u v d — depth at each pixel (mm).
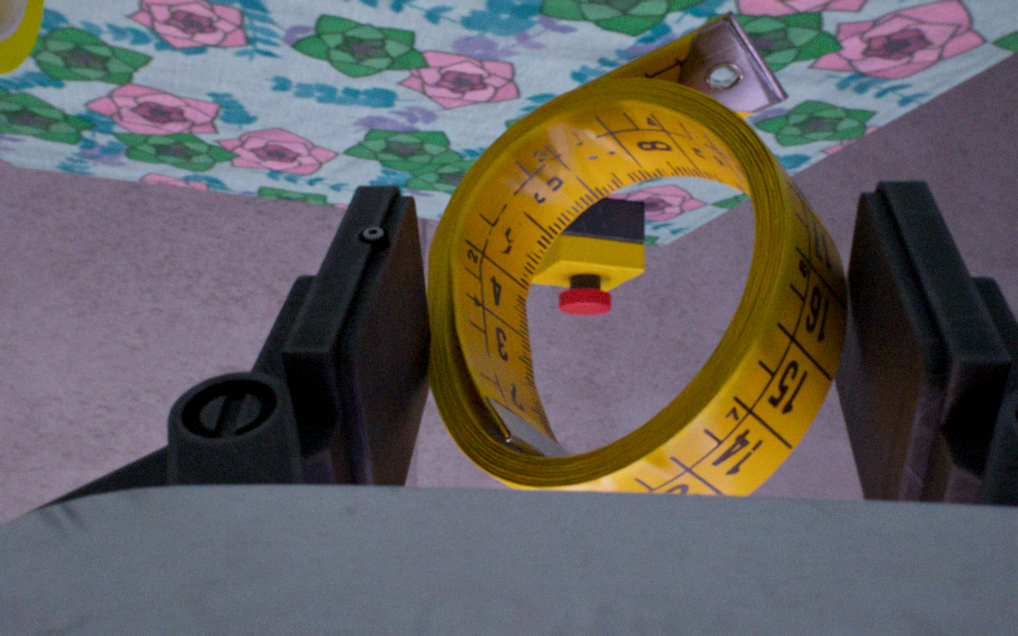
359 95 623
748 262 1196
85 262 961
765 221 128
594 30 538
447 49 563
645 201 800
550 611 64
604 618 63
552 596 65
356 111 647
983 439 104
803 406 132
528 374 164
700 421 122
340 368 111
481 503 72
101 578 69
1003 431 97
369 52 569
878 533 68
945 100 1331
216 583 68
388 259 126
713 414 122
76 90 630
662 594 65
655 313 1146
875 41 545
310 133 684
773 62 569
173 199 997
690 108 144
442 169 742
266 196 811
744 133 136
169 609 67
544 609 64
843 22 526
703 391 122
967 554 66
